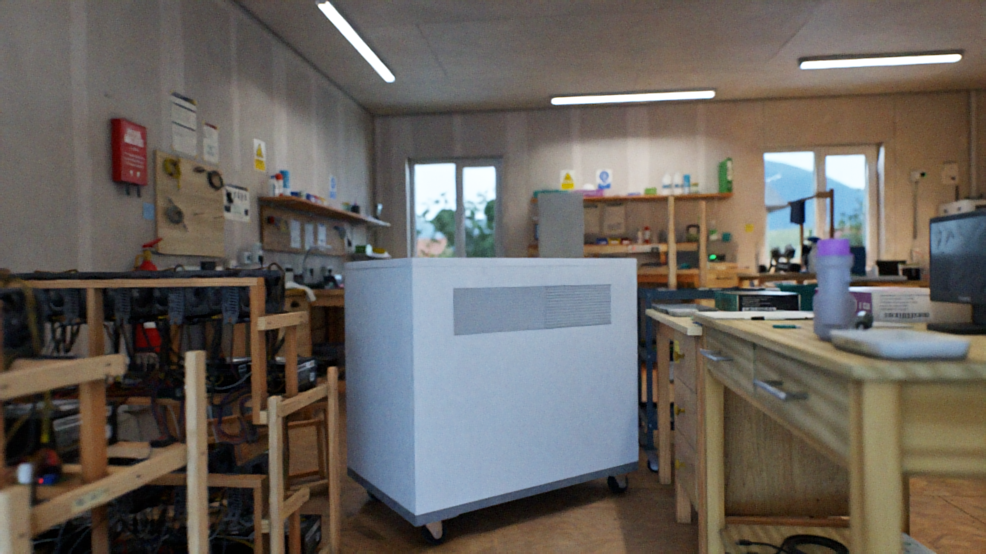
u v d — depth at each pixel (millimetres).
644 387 4741
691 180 6106
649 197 5955
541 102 6041
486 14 3986
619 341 2392
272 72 4223
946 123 5847
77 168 2517
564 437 2243
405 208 6422
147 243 2839
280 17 3988
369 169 6313
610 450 2367
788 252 4245
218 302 1756
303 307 3684
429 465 1945
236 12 3765
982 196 5446
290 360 1728
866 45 4630
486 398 2060
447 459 1980
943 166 5853
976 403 763
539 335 2181
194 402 1175
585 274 2297
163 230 3028
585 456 2298
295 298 3576
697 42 4522
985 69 5226
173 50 3149
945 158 5852
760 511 1802
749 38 4458
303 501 1740
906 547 1454
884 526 765
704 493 1665
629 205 6169
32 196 2302
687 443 1942
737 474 1807
